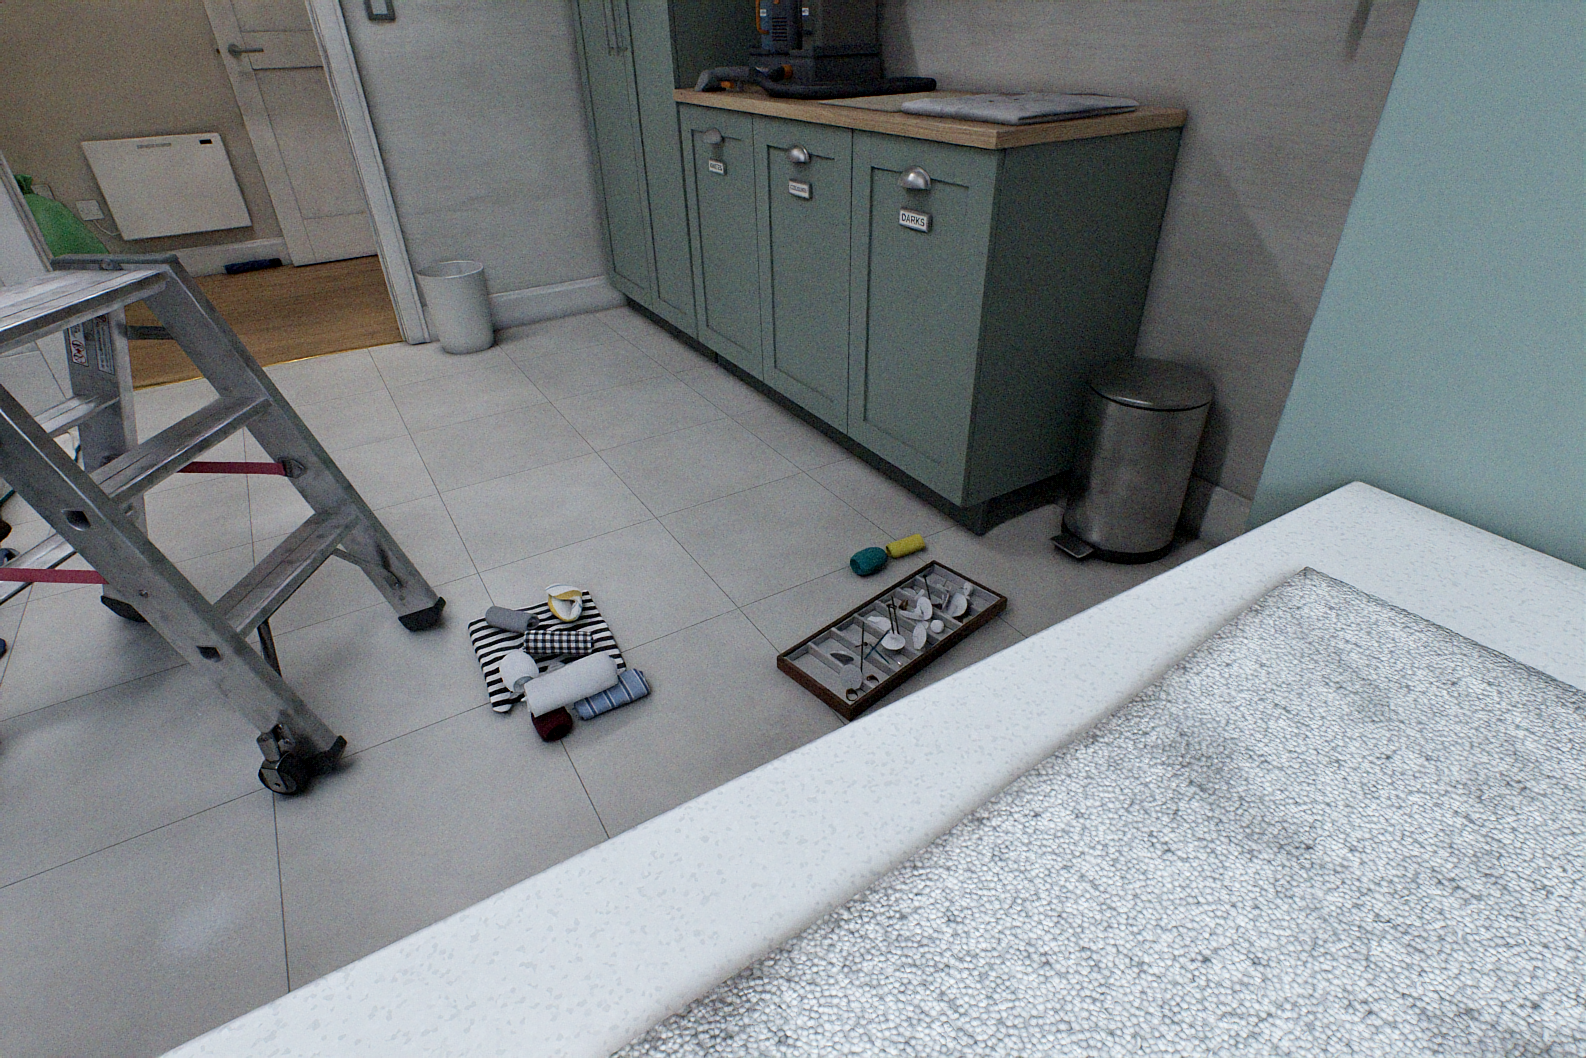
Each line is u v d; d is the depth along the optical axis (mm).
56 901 1203
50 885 1226
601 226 3451
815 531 2018
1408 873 186
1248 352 1729
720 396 2749
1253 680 239
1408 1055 154
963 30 2127
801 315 2266
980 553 1920
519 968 176
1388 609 265
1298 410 364
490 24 2924
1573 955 170
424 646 1678
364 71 2797
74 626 1761
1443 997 163
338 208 4346
